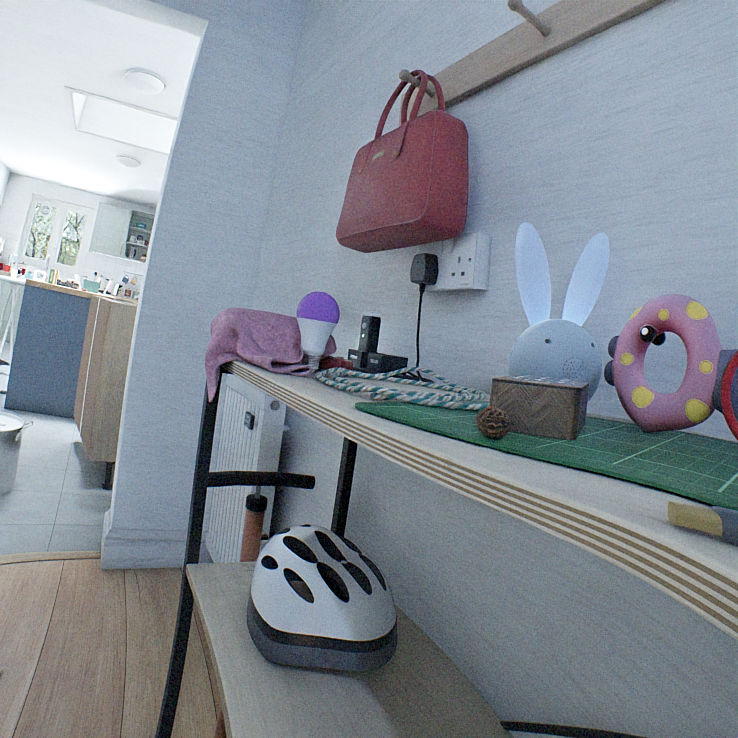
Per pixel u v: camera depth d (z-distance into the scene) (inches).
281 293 57.33
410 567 26.38
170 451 58.35
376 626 18.87
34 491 66.94
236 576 26.24
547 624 17.74
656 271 17.93
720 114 16.42
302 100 67.04
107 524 54.30
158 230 62.04
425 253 29.95
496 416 10.89
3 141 178.34
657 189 18.61
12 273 208.70
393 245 32.50
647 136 19.49
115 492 53.99
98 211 245.11
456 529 24.15
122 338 80.48
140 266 263.59
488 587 20.95
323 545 24.13
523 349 17.23
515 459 9.41
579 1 23.72
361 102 48.96
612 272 19.98
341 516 32.38
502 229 27.28
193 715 34.22
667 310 12.96
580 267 18.22
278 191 67.23
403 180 28.73
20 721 32.91
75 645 38.97
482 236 27.57
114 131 159.85
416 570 25.84
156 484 56.65
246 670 18.36
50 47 99.67
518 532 20.52
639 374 13.49
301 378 21.40
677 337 16.41
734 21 16.46
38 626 40.46
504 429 10.81
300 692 17.63
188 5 67.91
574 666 16.45
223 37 70.10
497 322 25.95
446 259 29.34
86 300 121.16
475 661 20.32
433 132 28.40
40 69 111.20
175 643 25.48
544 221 24.48
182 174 64.61
